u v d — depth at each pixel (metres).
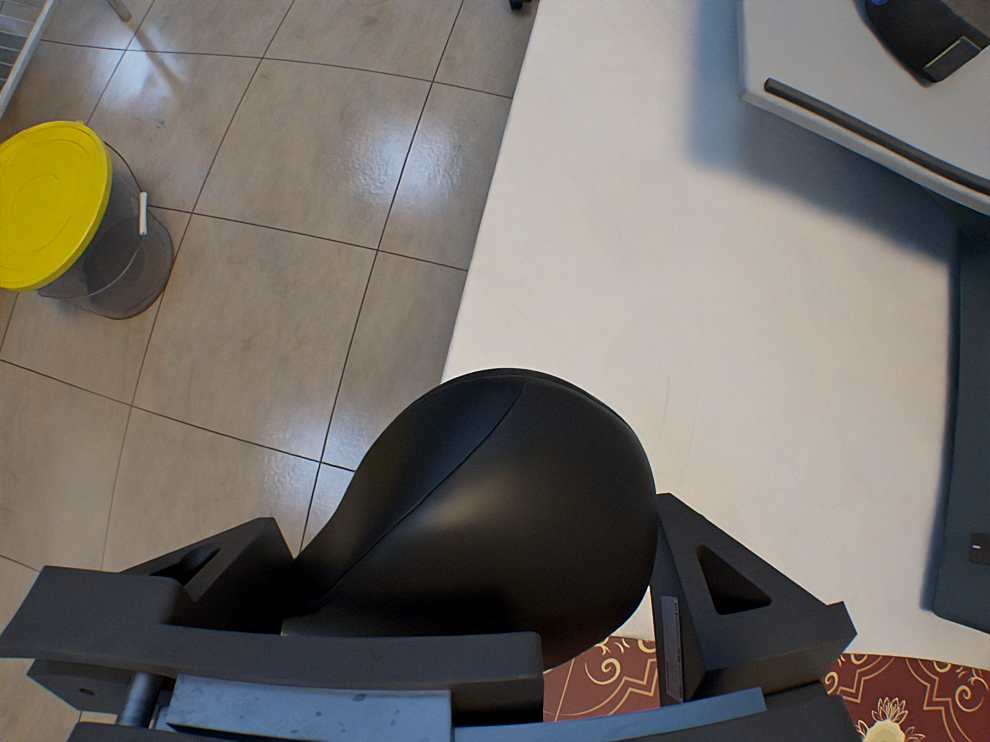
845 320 0.333
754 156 0.346
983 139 0.252
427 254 1.213
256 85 1.253
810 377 0.325
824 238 0.341
